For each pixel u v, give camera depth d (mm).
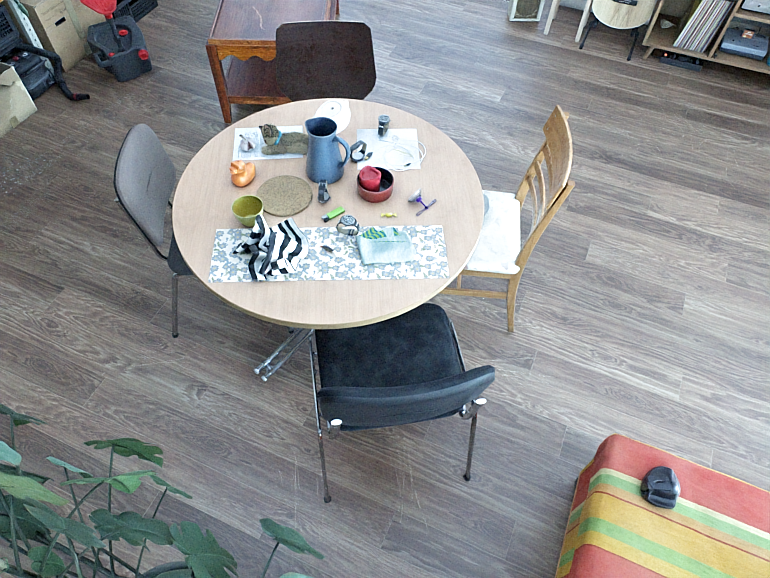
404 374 1879
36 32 3376
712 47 3469
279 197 1937
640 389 2366
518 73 3616
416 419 1719
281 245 1723
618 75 3616
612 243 2819
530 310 2584
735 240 2840
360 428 1800
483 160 3150
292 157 2066
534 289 2652
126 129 3254
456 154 2088
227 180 1994
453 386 1457
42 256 2721
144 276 2663
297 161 2055
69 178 3023
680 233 2862
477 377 1470
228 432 2235
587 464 2182
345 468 2160
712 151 3216
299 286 1737
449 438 2233
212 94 3450
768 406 2332
